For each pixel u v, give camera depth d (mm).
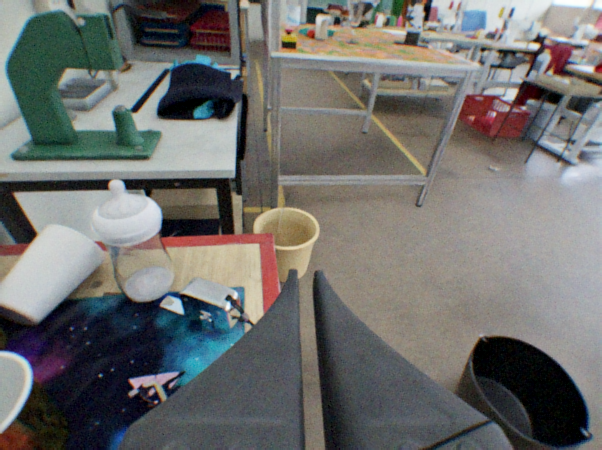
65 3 854
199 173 578
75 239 365
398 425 56
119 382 306
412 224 1872
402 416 58
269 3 1215
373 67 1439
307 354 1159
